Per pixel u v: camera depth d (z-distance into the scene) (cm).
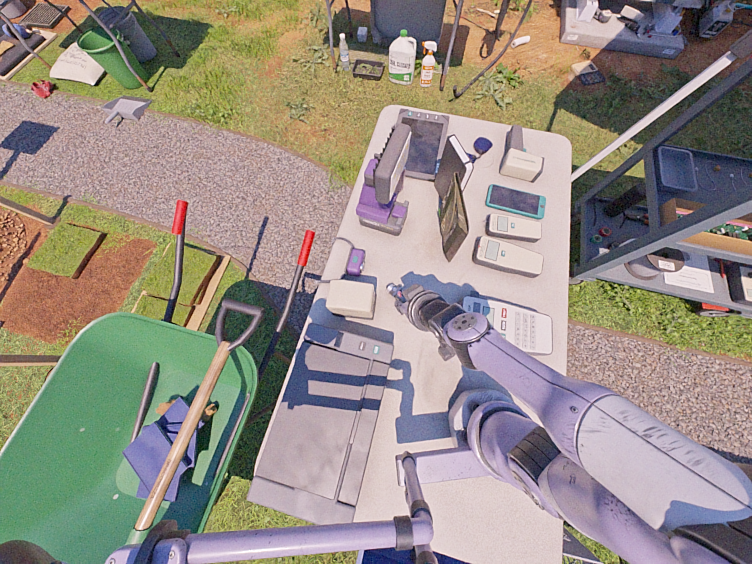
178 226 90.6
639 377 122.2
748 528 10.1
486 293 59.1
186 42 205.8
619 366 123.9
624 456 13.6
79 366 73.6
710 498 11.2
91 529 73.5
